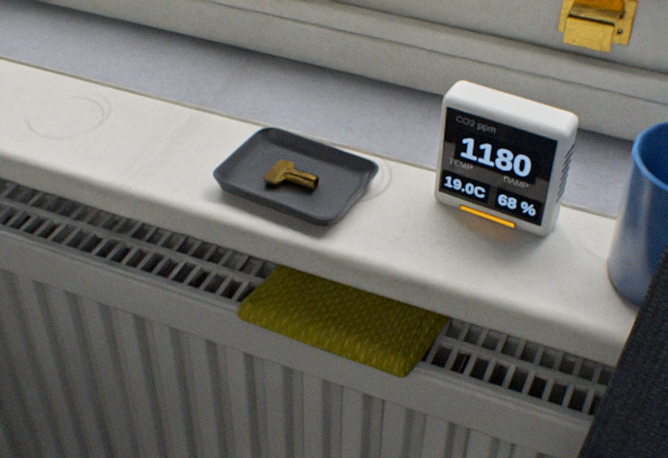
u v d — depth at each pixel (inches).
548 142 23.58
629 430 20.47
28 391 37.20
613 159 28.25
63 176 27.77
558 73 28.47
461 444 28.90
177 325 30.40
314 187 26.87
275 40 31.94
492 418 27.02
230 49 32.74
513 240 25.55
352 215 26.27
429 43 29.64
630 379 19.59
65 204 32.42
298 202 26.48
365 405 29.25
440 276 24.51
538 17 28.41
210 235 26.67
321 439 31.13
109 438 37.50
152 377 33.43
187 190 27.03
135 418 35.78
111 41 33.11
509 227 25.94
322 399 29.81
